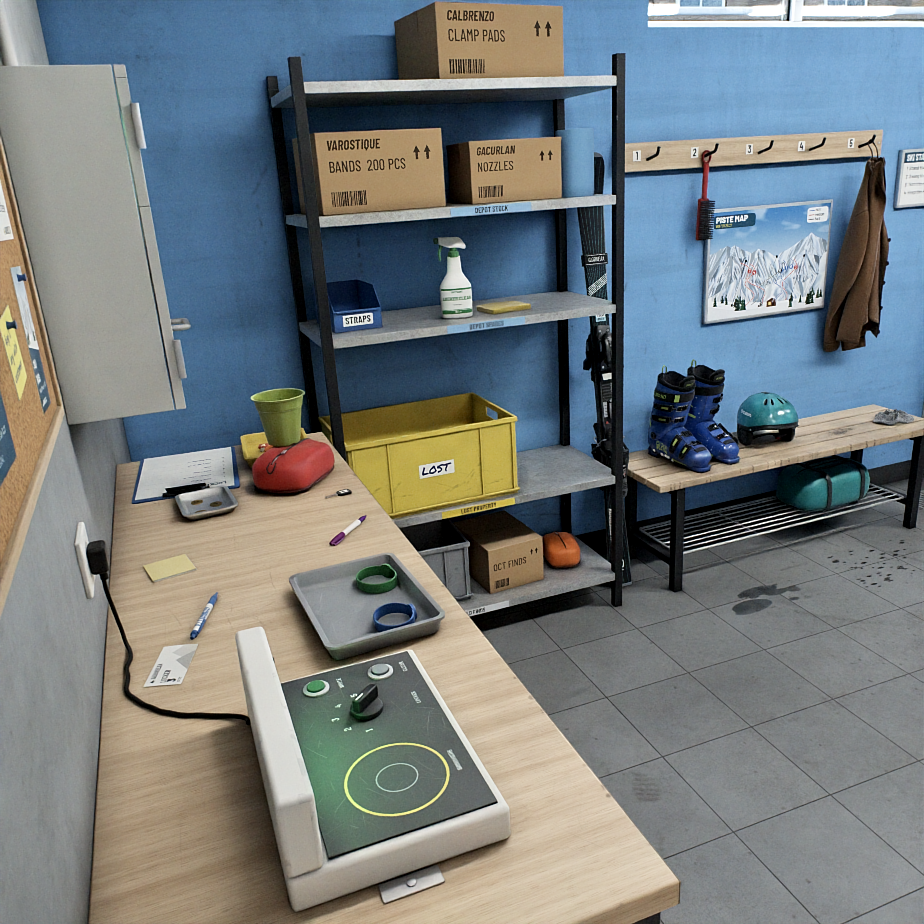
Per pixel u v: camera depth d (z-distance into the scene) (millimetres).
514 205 2439
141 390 1276
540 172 2515
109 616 1294
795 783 2130
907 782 2110
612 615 2977
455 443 2624
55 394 1031
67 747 806
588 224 2906
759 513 3748
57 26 2266
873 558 3275
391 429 2919
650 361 3293
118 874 801
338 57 2548
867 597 2992
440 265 2861
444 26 2270
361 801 816
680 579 3099
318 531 1562
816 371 3626
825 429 3412
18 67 1100
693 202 3153
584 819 833
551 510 3329
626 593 3124
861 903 1780
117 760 963
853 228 3323
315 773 858
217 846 828
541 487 2801
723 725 2364
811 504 3338
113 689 1102
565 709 2476
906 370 3823
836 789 2101
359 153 2309
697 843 1961
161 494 1792
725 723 2371
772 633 2804
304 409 2833
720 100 3069
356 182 2328
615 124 2487
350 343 2380
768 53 3085
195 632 1214
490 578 2872
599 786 876
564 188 2578
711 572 3243
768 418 3159
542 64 2433
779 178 3263
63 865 699
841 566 3227
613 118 2492
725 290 3299
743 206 3240
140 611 1304
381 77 2611
